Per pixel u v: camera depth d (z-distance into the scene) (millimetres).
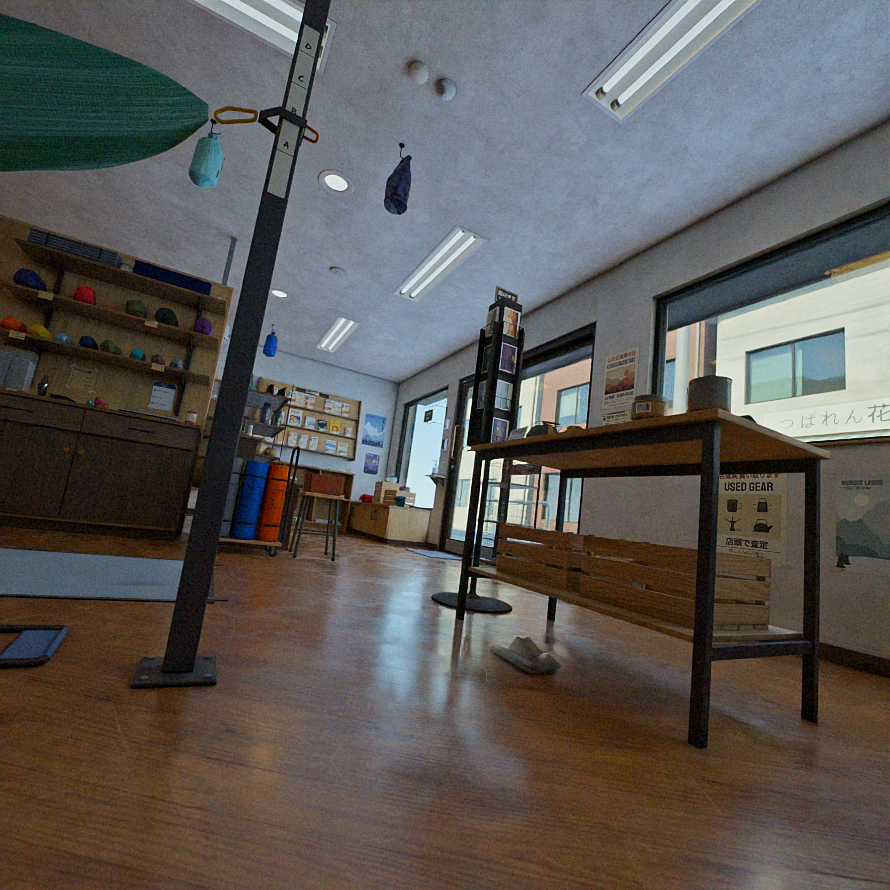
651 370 2965
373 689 972
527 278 3721
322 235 3489
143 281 3100
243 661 1030
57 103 863
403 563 3410
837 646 1824
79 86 848
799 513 2035
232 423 975
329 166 2753
